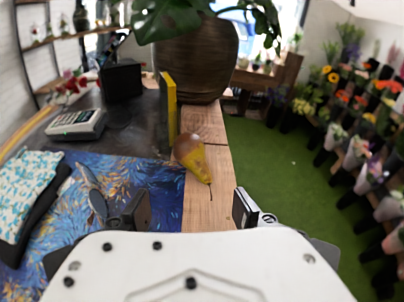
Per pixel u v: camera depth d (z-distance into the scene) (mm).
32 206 163
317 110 2032
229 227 234
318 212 1201
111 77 453
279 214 1188
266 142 1988
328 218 1144
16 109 651
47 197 187
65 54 1069
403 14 534
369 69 1405
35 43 577
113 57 483
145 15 224
